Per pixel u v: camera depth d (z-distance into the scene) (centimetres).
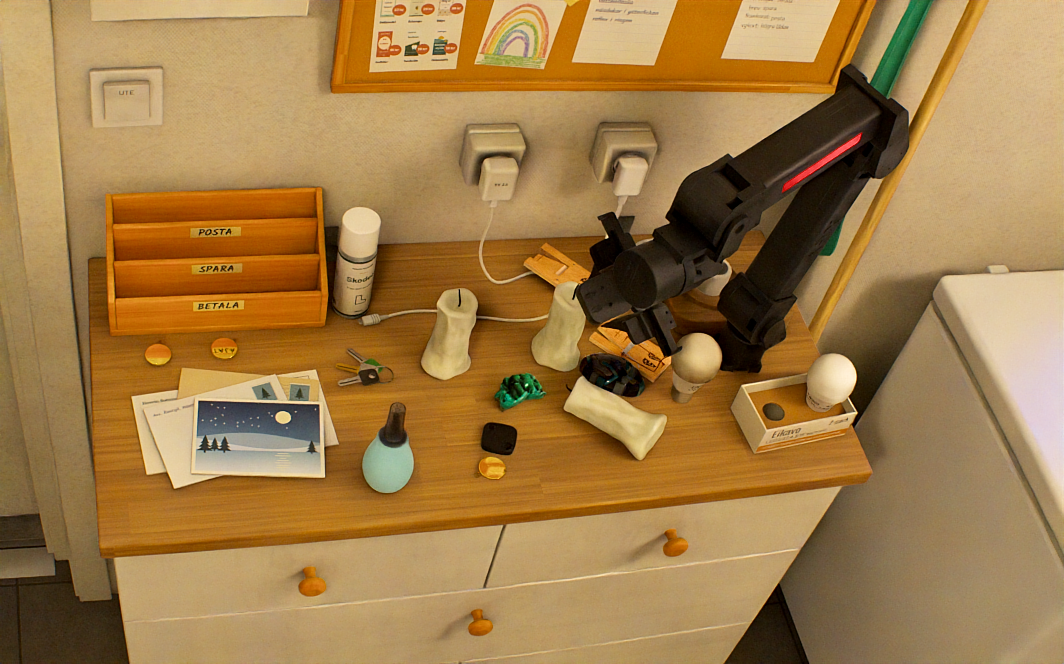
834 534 224.8
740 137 171.1
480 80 151.6
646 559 167.8
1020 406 175.4
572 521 155.5
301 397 151.2
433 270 169.0
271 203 156.5
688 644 193.0
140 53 138.2
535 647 180.8
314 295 154.6
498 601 167.2
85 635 215.4
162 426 144.4
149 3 124.6
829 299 193.7
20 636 212.3
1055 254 210.0
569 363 161.3
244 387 150.3
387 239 170.4
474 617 167.2
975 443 183.9
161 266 150.1
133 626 151.7
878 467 210.0
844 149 138.2
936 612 194.6
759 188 130.7
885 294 206.7
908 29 156.7
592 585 169.9
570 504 149.1
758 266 156.1
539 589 167.2
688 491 153.4
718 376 166.3
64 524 202.3
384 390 154.8
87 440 185.4
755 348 163.6
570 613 174.9
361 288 157.1
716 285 169.5
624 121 164.1
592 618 177.8
